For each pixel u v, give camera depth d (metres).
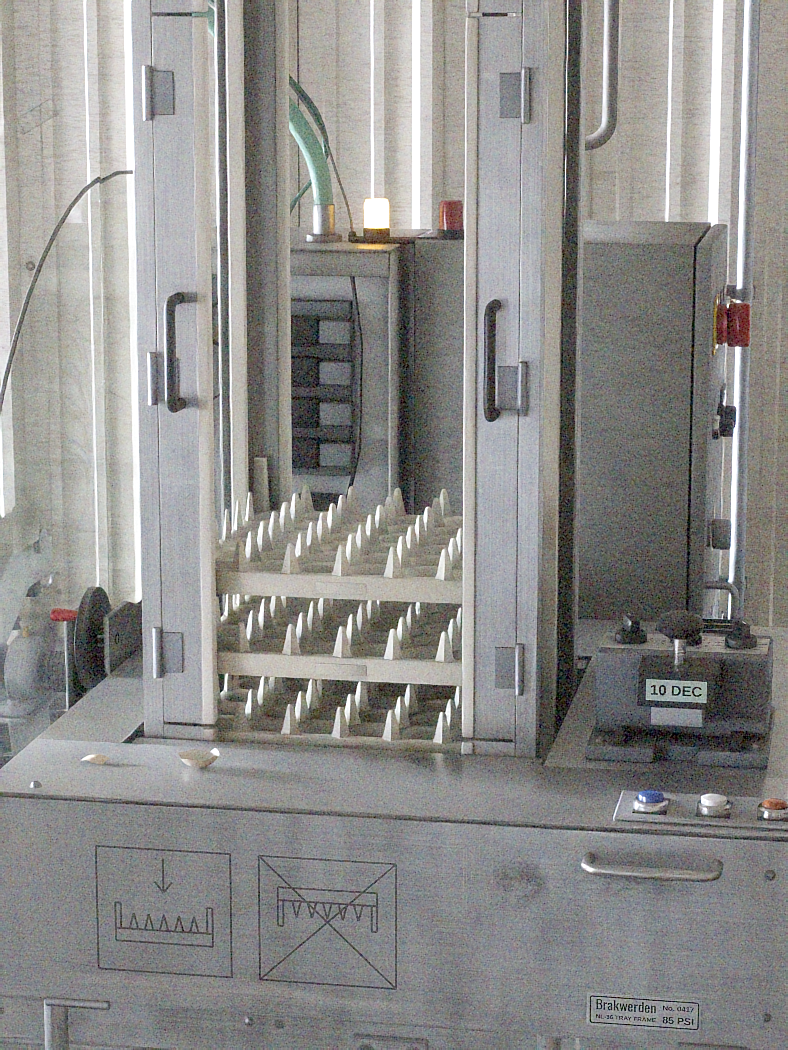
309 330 3.142
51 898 2.348
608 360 3.134
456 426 3.184
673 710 2.418
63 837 2.334
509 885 2.266
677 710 2.417
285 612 2.680
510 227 2.368
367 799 2.318
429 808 2.292
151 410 2.464
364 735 2.551
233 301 2.727
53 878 2.344
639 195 3.960
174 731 2.523
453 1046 2.491
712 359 3.166
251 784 2.362
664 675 2.398
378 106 4.002
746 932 2.235
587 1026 2.278
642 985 2.261
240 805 2.303
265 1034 2.524
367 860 2.285
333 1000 2.317
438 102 3.980
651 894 2.244
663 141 3.937
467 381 2.400
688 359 3.116
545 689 2.747
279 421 2.786
